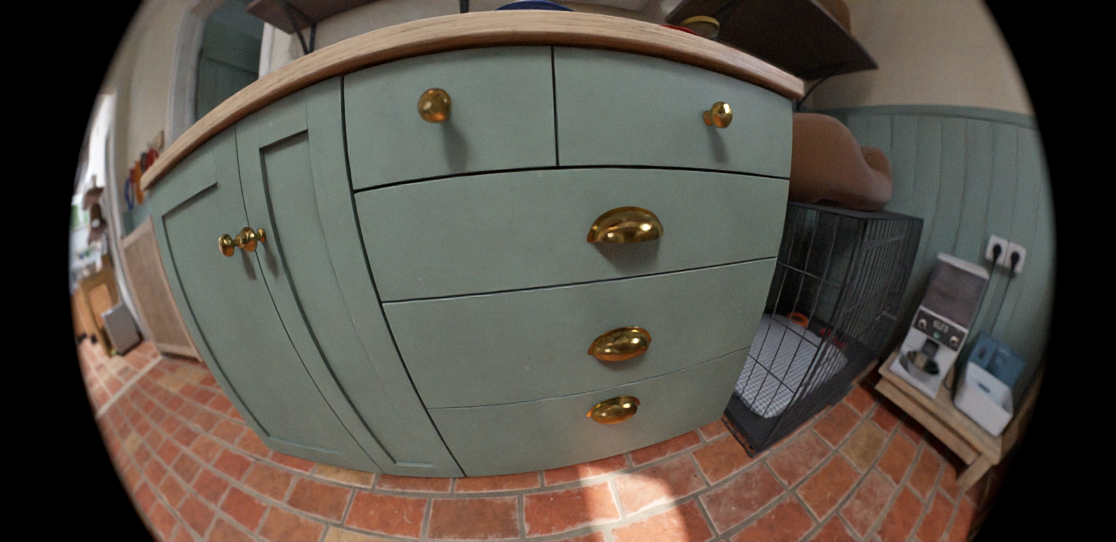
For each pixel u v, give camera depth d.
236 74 0.526
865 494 0.203
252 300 0.216
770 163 0.293
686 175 0.277
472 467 0.394
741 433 0.501
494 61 0.203
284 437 0.314
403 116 0.203
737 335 0.394
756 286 0.363
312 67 0.148
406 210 0.234
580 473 0.492
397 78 0.188
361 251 0.237
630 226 0.260
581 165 0.254
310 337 0.254
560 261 0.284
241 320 0.224
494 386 0.329
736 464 0.439
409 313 0.271
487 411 0.344
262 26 0.631
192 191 0.136
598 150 0.251
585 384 0.357
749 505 0.331
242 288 0.213
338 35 0.438
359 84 0.180
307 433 0.318
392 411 0.327
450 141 0.222
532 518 0.386
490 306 0.287
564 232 0.274
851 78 0.540
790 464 0.384
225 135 0.139
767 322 0.912
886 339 0.546
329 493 0.333
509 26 0.181
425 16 0.491
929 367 0.263
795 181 0.375
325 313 0.256
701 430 0.561
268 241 0.203
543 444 0.395
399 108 0.200
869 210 0.357
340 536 0.246
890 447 0.257
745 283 0.355
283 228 0.211
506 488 0.453
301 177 0.200
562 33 0.192
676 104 0.246
